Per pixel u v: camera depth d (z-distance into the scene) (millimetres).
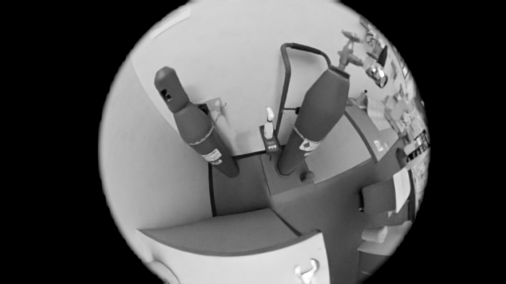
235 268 99
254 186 1033
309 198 967
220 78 371
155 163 314
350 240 614
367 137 388
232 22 150
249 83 440
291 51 312
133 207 101
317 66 388
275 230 246
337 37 194
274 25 189
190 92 370
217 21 126
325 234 734
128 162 138
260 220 431
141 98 191
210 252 124
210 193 889
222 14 101
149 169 264
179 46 151
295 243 137
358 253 433
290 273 93
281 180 947
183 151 607
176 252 87
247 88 464
